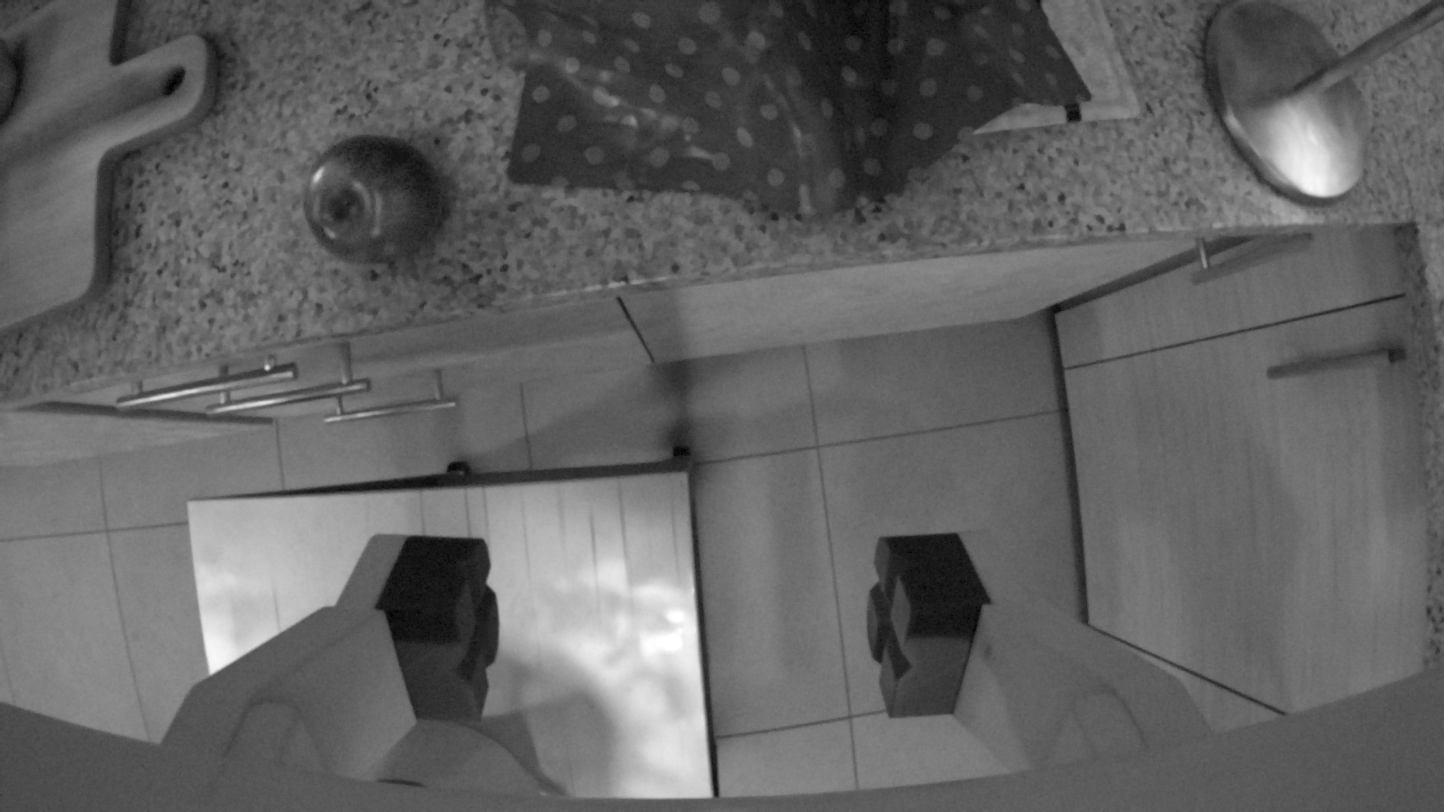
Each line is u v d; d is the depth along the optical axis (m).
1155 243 0.662
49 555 1.261
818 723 1.278
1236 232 0.423
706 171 0.391
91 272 0.377
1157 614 0.948
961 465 1.300
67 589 1.259
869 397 1.302
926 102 0.376
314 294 0.395
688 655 0.540
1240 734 0.055
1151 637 0.965
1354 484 0.558
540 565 0.541
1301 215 0.408
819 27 0.363
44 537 1.262
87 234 0.378
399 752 0.492
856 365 1.304
